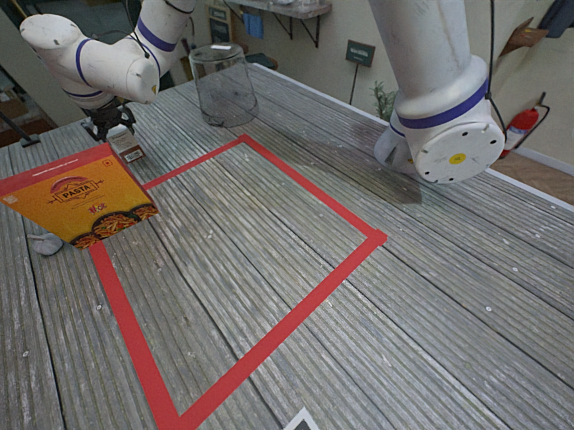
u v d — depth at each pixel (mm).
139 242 613
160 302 515
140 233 631
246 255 580
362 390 409
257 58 1774
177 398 411
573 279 517
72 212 531
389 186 708
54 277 560
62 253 600
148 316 498
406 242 587
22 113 1855
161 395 414
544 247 567
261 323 482
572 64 1629
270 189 716
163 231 633
